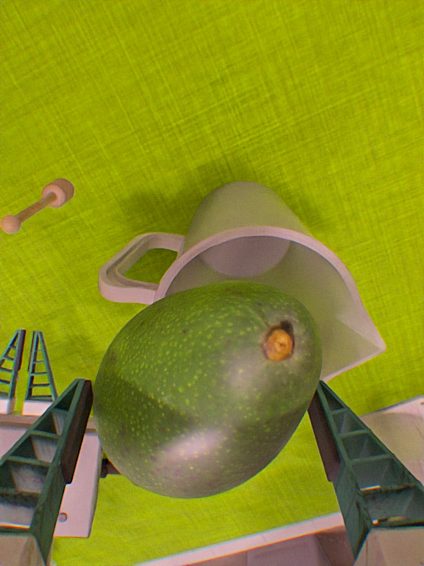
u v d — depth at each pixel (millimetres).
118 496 548
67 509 301
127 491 543
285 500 546
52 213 384
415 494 109
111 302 423
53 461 110
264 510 555
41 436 117
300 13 314
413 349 442
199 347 106
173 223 387
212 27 319
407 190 370
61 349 449
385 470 118
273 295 111
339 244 393
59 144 358
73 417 125
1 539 89
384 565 88
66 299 422
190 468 117
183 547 592
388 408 473
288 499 545
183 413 109
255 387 103
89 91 339
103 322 433
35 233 393
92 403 141
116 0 312
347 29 318
